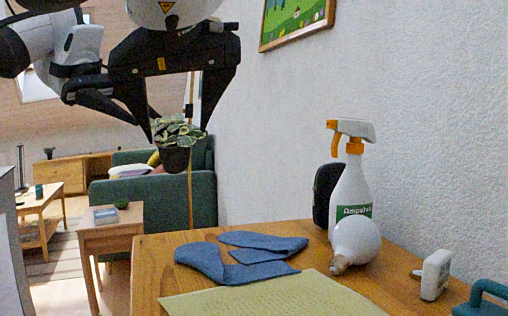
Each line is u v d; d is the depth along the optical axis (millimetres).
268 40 1399
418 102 725
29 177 3989
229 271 591
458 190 667
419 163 745
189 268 600
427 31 676
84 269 1673
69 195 4167
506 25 529
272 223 862
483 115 599
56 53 445
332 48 989
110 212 1785
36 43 389
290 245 700
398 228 824
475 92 605
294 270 613
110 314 1856
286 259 675
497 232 607
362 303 539
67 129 4135
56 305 1812
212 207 2548
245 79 1769
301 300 533
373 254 651
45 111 3595
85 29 436
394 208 828
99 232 1683
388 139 819
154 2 225
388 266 685
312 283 583
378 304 552
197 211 2491
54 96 3464
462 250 676
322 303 531
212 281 566
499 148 582
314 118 1115
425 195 741
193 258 599
